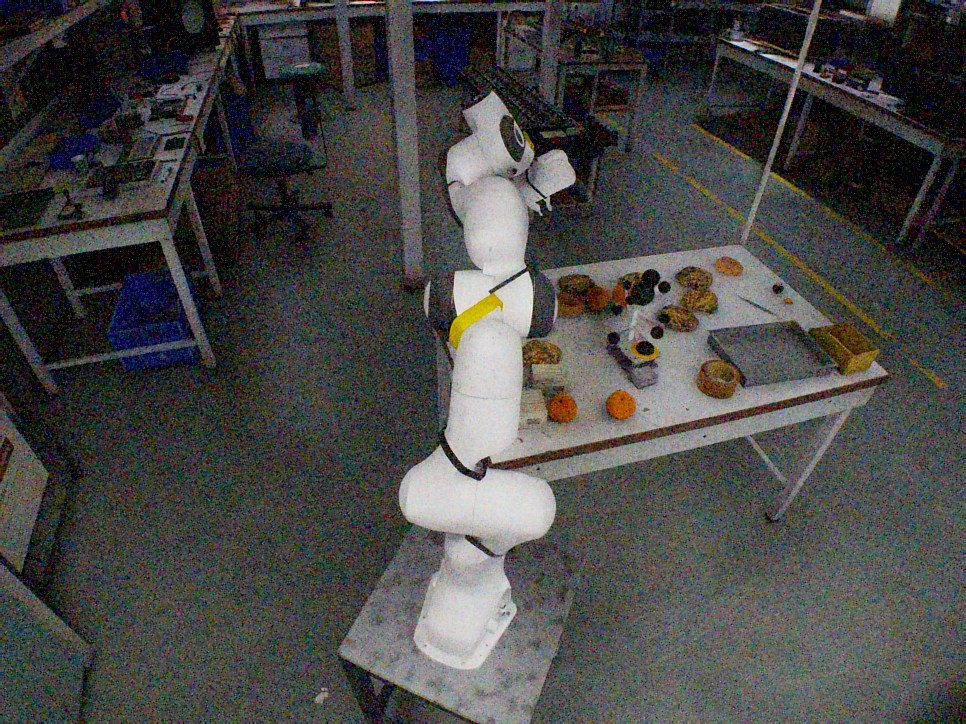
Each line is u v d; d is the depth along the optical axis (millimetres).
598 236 3621
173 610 1732
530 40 4665
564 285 1775
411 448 2267
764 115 5343
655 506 2079
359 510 2043
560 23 3929
